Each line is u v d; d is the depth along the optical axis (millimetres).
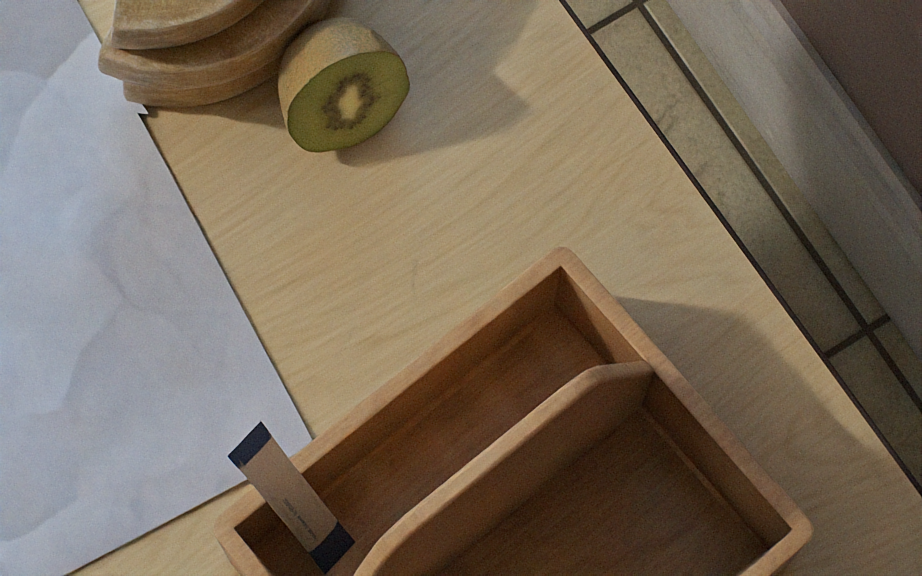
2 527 919
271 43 926
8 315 942
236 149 964
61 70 971
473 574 909
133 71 922
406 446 923
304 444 928
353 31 922
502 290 884
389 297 947
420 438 924
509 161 963
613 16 1773
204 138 965
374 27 978
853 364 1701
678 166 962
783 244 1725
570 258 887
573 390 794
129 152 961
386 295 947
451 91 971
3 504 921
